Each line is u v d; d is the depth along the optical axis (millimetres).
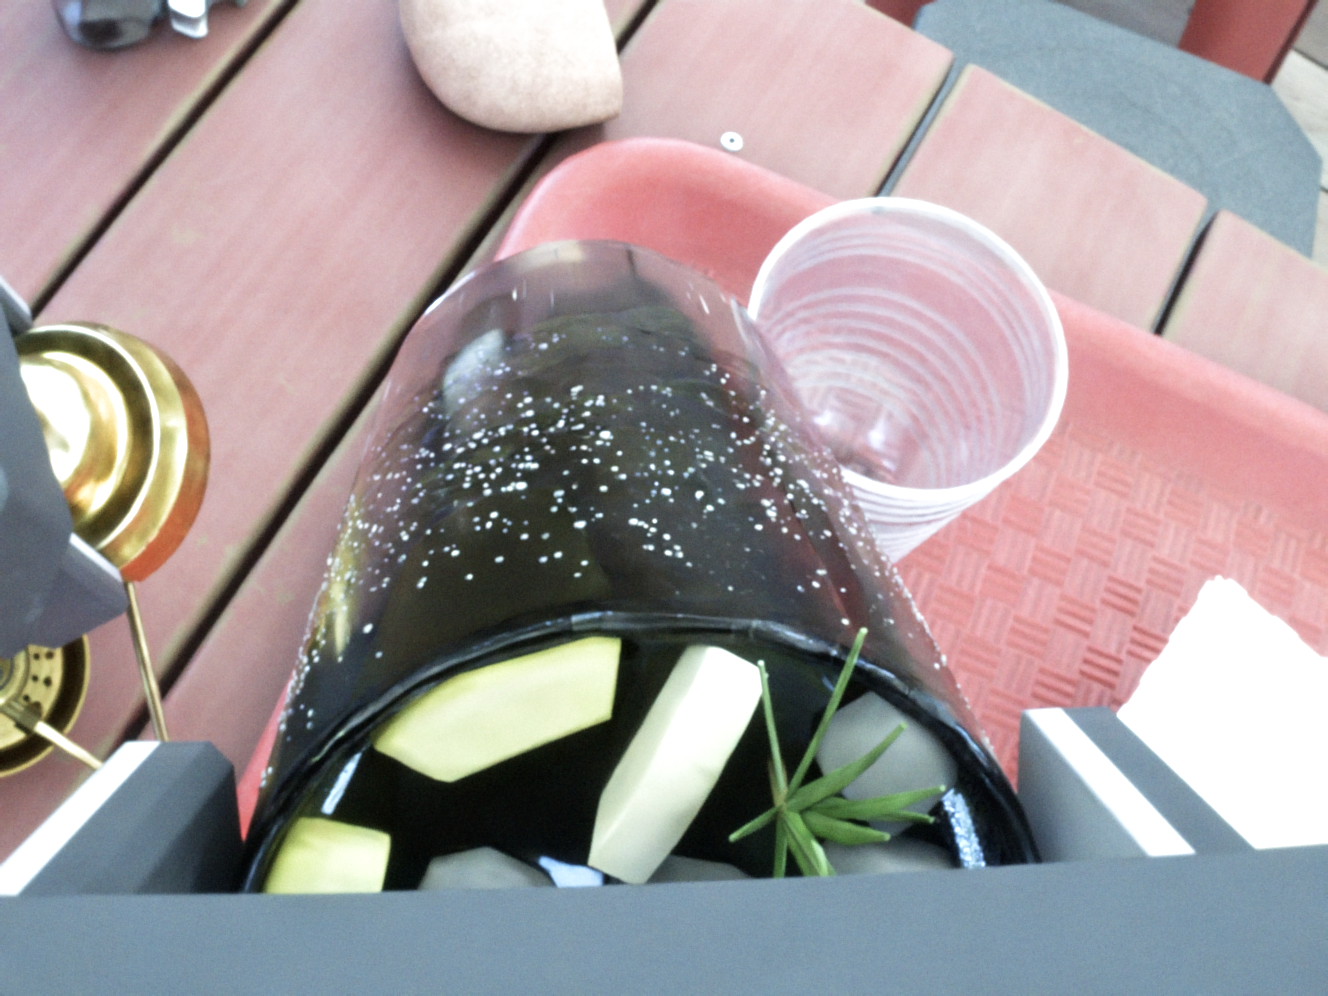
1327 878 71
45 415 315
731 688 116
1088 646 495
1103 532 509
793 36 565
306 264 510
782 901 72
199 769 131
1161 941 67
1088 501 512
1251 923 68
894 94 562
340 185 521
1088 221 554
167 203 511
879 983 65
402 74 539
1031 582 500
